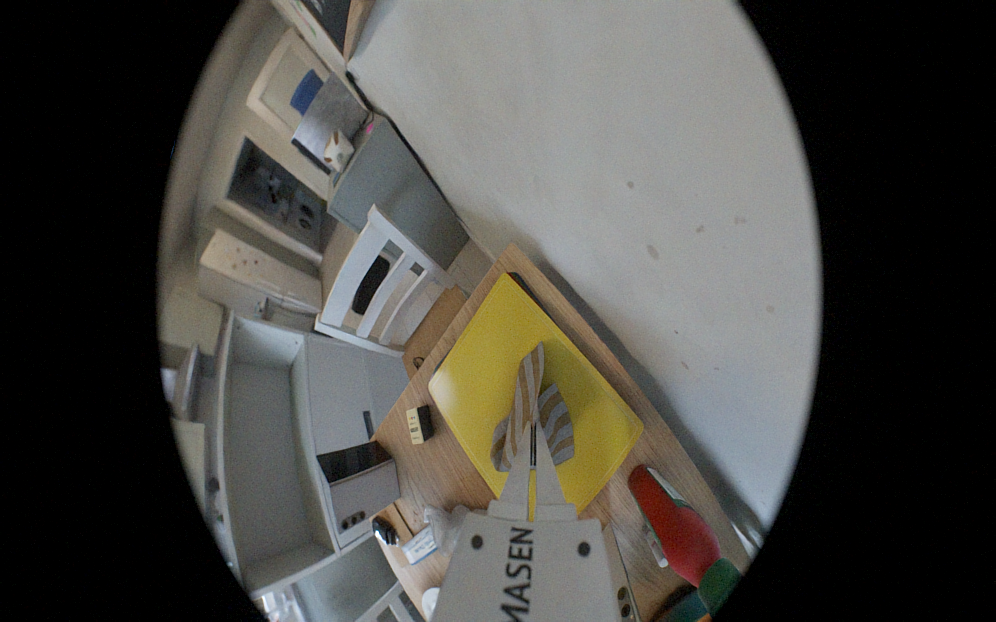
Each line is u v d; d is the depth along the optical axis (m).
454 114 0.210
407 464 0.296
